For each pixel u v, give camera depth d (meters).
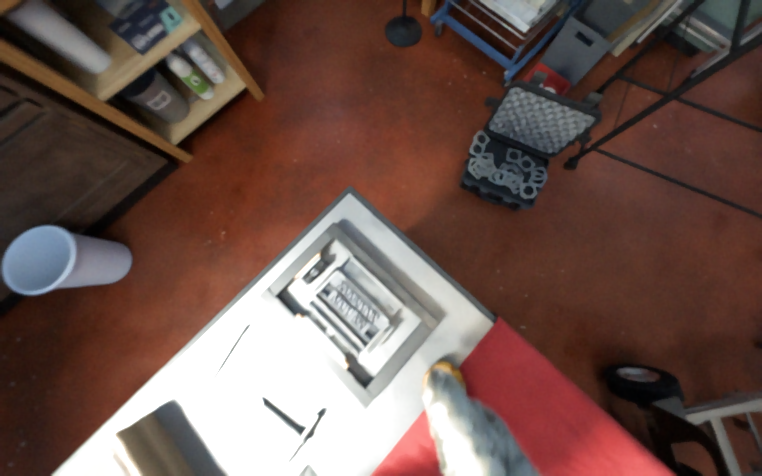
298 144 1.416
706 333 1.245
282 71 1.505
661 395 0.966
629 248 1.322
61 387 1.172
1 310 1.207
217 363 0.366
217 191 1.359
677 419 0.841
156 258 1.289
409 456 0.349
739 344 1.237
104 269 1.149
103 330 1.221
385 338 0.360
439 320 0.384
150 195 1.352
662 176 1.171
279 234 1.318
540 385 0.367
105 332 1.220
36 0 0.773
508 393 0.365
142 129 1.115
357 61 1.523
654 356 1.223
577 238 1.329
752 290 1.287
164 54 0.998
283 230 1.323
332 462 0.348
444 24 1.580
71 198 1.083
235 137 1.421
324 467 0.346
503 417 0.359
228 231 1.319
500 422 0.274
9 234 1.009
